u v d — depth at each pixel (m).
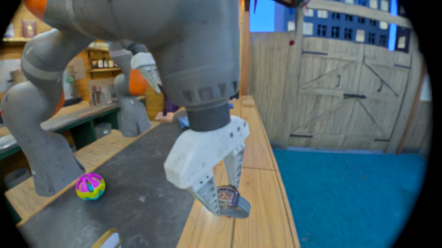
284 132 2.294
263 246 0.260
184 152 0.161
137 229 0.293
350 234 0.899
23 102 0.324
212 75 0.138
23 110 0.326
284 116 2.212
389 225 0.842
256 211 0.349
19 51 0.949
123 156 0.592
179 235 0.288
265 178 0.470
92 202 0.349
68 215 0.292
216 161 0.187
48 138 0.418
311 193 1.429
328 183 1.536
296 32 1.785
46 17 0.194
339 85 1.881
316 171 1.777
